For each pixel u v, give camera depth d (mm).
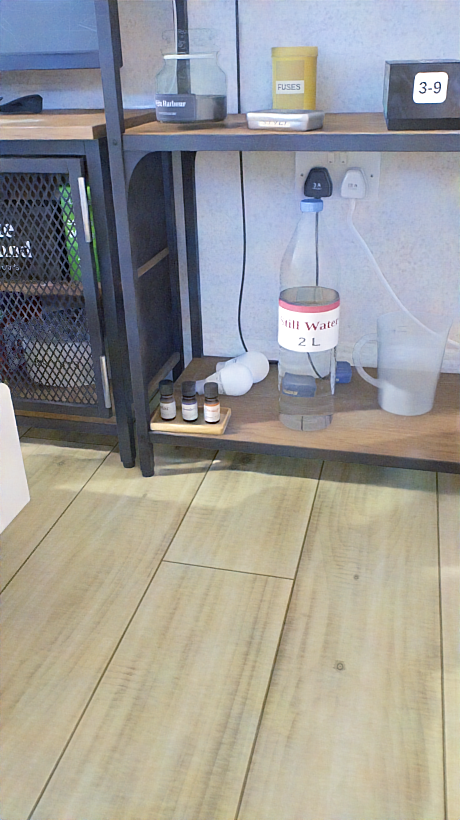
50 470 1223
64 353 1259
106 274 1063
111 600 926
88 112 1187
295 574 963
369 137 871
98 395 1149
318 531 1048
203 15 1178
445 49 1116
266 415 1193
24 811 669
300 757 713
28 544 1038
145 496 1143
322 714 758
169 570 977
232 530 1056
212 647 848
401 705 766
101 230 1033
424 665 815
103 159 995
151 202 1228
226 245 1349
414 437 1112
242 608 906
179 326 1406
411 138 860
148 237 1229
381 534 1037
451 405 1208
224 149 920
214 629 875
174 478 1190
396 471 1191
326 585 941
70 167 986
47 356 1267
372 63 1149
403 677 800
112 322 1098
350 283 1324
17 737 743
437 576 952
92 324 1092
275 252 1332
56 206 1025
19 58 1059
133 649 849
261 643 852
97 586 952
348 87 1174
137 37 1219
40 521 1089
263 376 1295
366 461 1080
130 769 706
